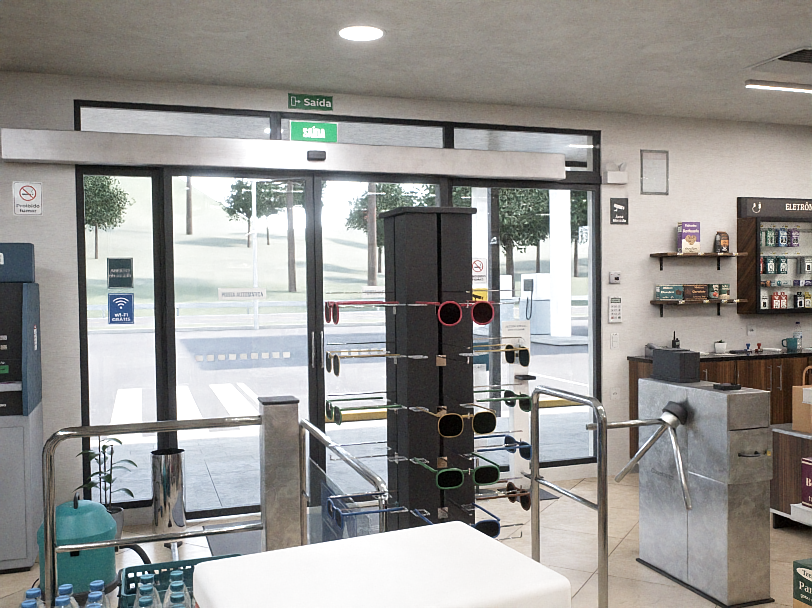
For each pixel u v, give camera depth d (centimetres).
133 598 264.5
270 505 309.7
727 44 425.7
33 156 452.6
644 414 405.8
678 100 555.5
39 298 456.9
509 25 389.8
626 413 600.7
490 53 436.6
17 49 418.3
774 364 598.8
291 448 311.9
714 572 358.3
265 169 501.3
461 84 503.3
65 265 471.3
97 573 361.2
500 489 557.3
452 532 118.7
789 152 645.8
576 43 420.5
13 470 402.9
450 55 439.4
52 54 427.9
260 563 106.4
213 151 485.0
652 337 606.8
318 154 501.6
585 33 403.8
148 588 173.5
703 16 380.3
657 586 377.9
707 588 363.0
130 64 448.9
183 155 479.3
